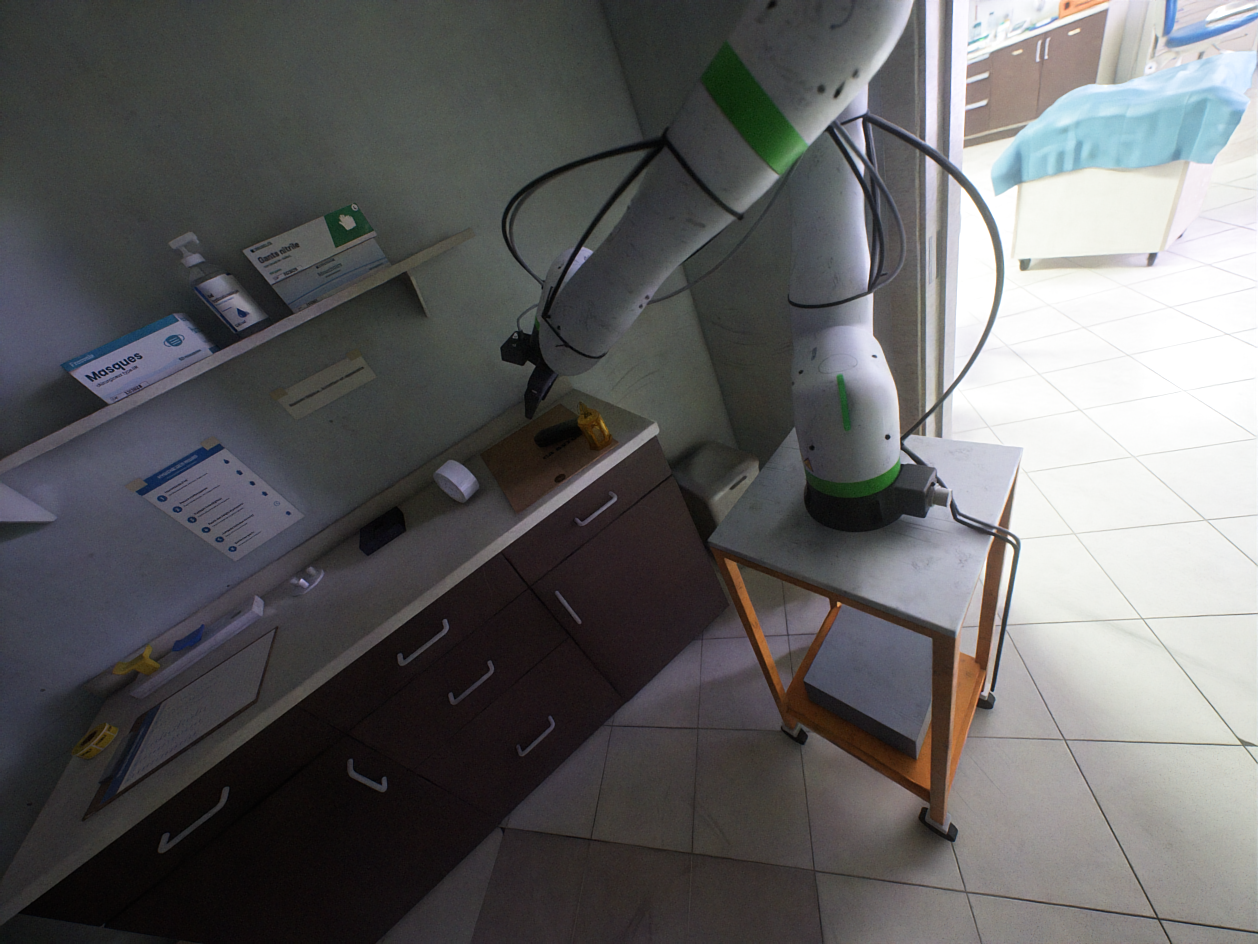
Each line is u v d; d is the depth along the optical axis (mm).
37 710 1024
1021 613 1267
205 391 1004
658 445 1146
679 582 1367
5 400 855
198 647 1040
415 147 1064
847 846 1035
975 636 1266
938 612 539
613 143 1306
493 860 1295
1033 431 1730
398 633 930
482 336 1283
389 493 1267
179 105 854
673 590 1364
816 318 675
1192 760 937
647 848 1178
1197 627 1098
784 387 1522
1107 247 2262
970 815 998
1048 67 4194
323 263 918
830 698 1014
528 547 1034
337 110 972
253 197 946
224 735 809
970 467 682
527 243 1267
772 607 1577
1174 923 798
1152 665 1075
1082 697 1079
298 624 1003
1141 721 1010
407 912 1199
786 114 392
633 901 1105
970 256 3026
